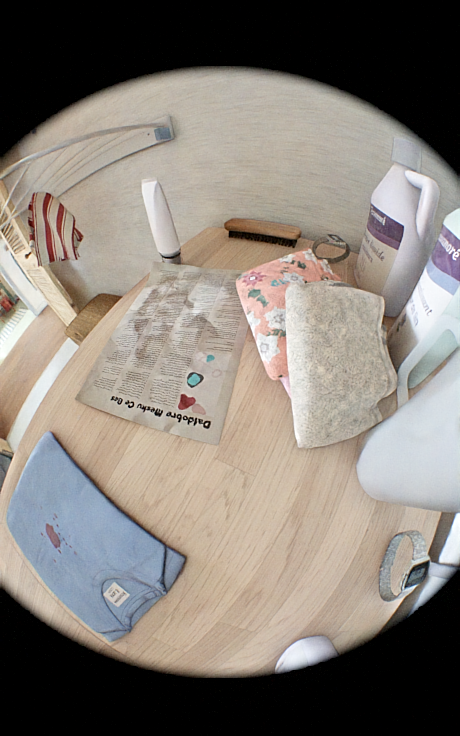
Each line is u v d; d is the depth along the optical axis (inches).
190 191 16.54
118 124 8.54
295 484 6.61
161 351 10.49
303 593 4.09
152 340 10.99
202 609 4.11
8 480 7.11
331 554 4.84
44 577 3.72
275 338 8.01
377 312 6.84
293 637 2.66
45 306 87.63
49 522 5.78
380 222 6.92
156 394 9.22
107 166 14.56
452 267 3.02
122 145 11.22
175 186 16.36
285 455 7.24
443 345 4.65
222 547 5.67
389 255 7.25
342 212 12.34
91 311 38.45
